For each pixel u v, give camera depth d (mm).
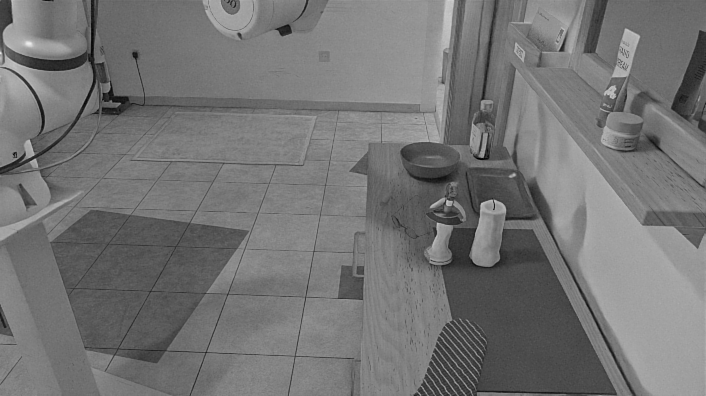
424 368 757
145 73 4130
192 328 2082
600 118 730
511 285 916
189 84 4160
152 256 2488
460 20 2304
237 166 3316
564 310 862
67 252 2506
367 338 806
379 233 1056
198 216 2800
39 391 1413
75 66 1147
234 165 3328
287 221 2770
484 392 722
